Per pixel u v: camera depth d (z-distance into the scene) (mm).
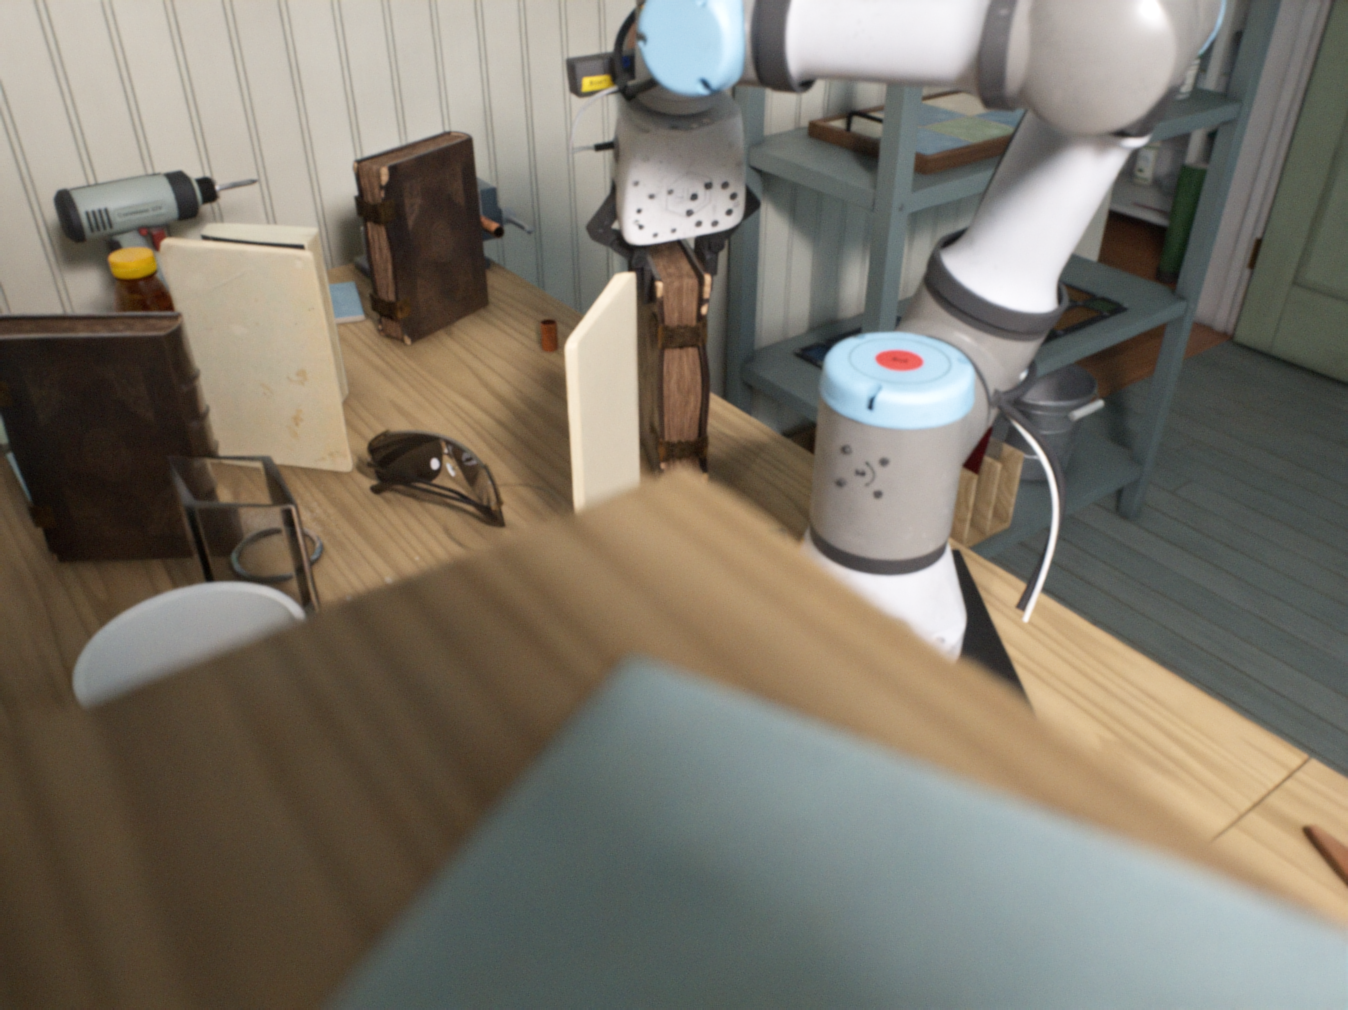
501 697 190
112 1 1222
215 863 162
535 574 219
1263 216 3108
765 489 1019
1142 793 173
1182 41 529
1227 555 2393
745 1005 137
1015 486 2175
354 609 210
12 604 880
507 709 188
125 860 162
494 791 173
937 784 173
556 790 171
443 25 1454
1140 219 4123
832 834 164
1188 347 3221
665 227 875
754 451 1074
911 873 158
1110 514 2522
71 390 843
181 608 710
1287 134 2985
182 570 917
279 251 930
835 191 1653
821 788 172
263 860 162
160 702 189
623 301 879
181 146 1329
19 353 822
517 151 1599
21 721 774
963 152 1678
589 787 172
